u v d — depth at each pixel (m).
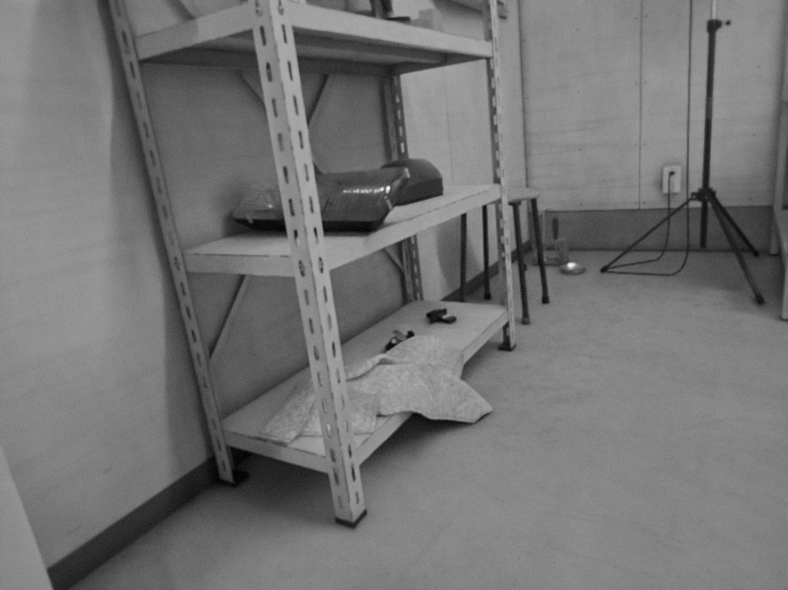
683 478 1.046
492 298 2.255
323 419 0.971
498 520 0.992
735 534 0.898
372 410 1.122
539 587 0.841
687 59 2.393
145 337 1.049
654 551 0.883
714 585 0.809
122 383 1.014
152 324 1.061
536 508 1.012
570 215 2.851
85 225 0.941
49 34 0.877
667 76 2.450
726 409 1.260
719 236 2.531
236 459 1.260
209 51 1.112
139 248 1.029
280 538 1.011
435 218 1.240
